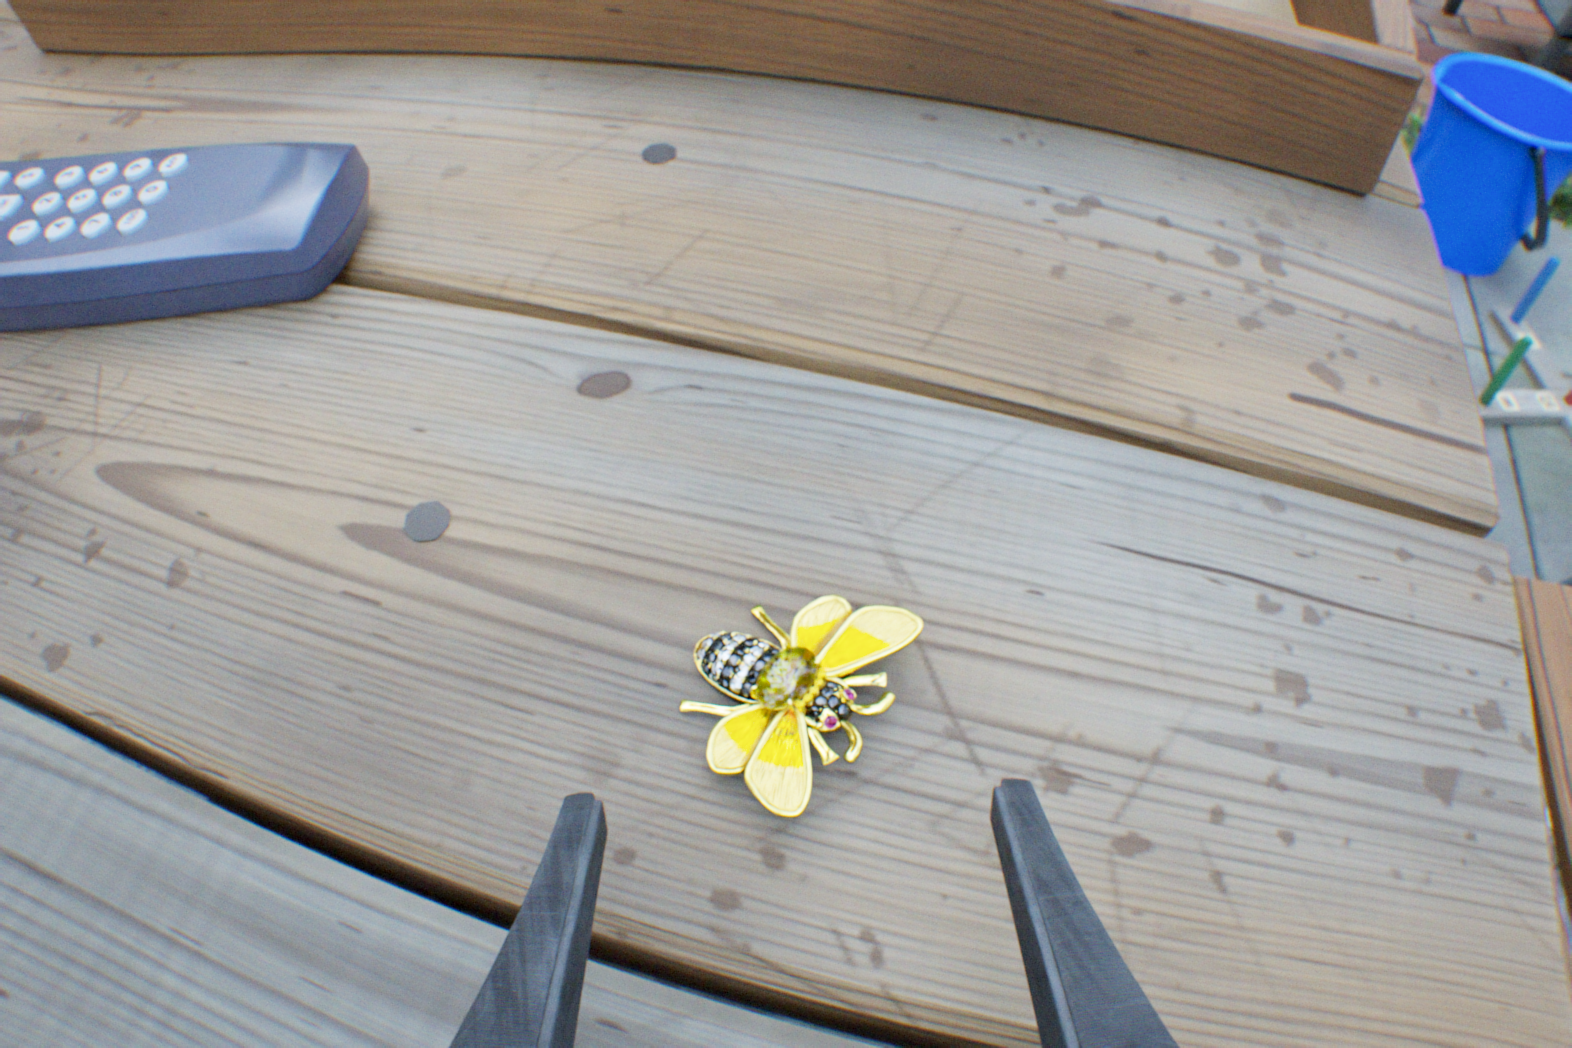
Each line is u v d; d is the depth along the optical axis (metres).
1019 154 0.236
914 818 0.140
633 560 0.165
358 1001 0.122
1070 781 0.143
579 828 0.115
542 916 0.101
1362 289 0.211
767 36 0.244
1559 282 1.395
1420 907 0.129
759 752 0.139
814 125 0.241
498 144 0.238
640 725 0.148
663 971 0.142
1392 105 0.210
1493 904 0.128
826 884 0.134
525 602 0.160
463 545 0.167
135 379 0.192
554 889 0.105
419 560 0.165
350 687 0.151
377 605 0.160
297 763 0.143
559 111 0.247
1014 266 0.210
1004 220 0.219
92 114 0.265
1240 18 0.209
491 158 0.235
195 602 0.159
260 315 0.203
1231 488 0.175
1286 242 0.219
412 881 0.150
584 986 0.125
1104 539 0.168
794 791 0.134
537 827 0.139
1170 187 0.230
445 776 0.143
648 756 0.145
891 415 0.184
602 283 0.206
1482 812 0.137
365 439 0.181
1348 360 0.196
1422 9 2.014
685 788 0.142
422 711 0.149
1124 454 0.179
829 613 0.154
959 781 0.143
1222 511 0.172
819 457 0.178
